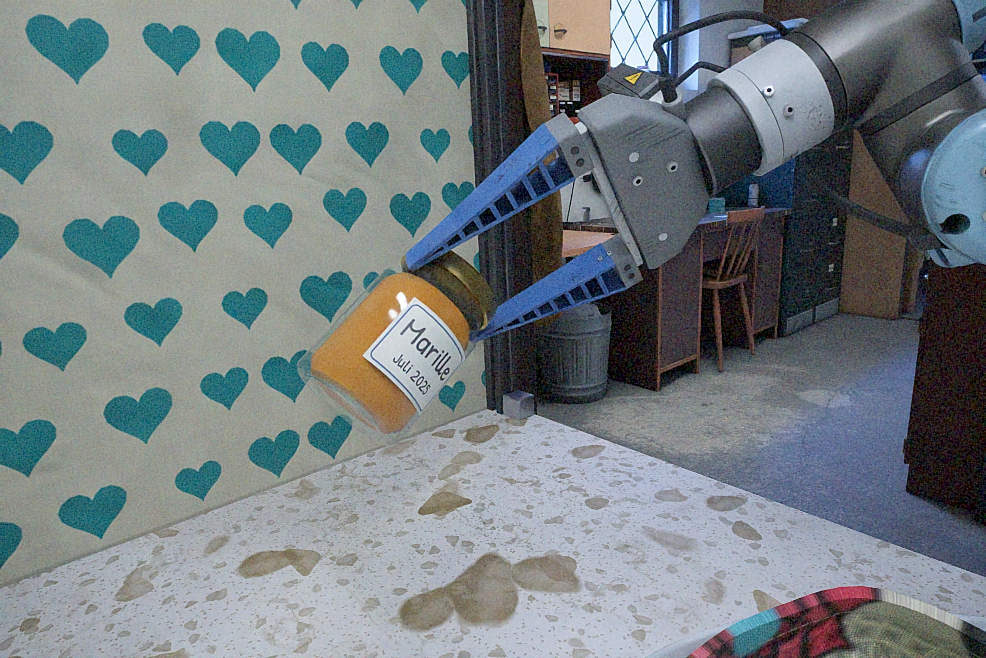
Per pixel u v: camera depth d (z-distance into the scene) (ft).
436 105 2.267
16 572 1.626
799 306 12.577
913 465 6.523
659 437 8.203
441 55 2.248
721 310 11.962
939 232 0.827
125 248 1.682
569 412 9.153
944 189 0.777
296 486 2.081
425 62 2.209
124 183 1.657
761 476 7.090
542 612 1.447
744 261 10.740
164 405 1.810
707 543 1.676
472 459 2.219
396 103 2.158
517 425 2.490
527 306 1.331
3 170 1.484
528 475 2.088
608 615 1.428
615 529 1.761
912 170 0.964
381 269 2.222
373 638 1.389
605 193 1.196
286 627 1.433
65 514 1.682
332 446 2.200
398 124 2.176
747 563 1.586
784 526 1.735
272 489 2.068
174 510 1.874
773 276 11.826
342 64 2.007
